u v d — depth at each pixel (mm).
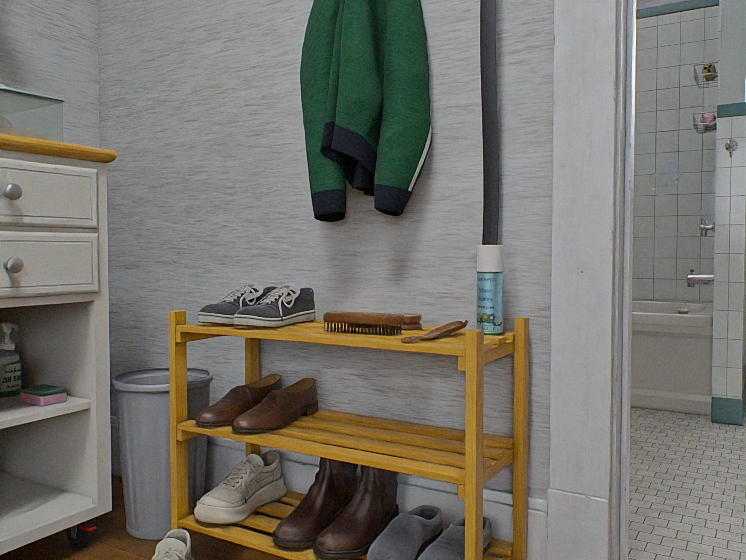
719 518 1628
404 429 1384
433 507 1366
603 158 1204
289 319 1398
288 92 1593
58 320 1532
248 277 1677
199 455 1555
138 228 1881
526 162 1300
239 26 1665
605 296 1210
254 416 1343
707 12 3267
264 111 1633
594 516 1228
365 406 1510
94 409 1448
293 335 1244
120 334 1935
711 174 3281
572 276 1240
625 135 1248
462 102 1365
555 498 1265
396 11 1359
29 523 1353
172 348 1408
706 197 3296
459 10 1361
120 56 1896
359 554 1241
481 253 1247
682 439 2309
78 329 1496
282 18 1595
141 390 1466
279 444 1269
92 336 1443
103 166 1449
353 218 1510
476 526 1069
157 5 1812
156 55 1821
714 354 2531
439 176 1397
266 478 1517
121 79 1897
